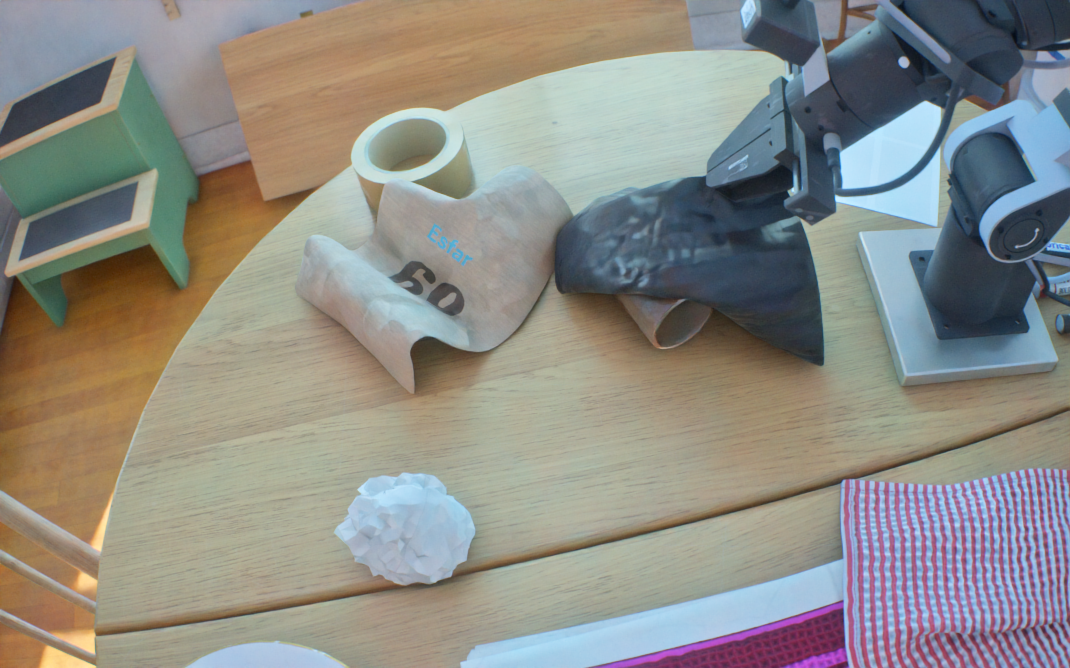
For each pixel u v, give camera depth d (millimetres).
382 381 670
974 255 541
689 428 608
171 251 1776
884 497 551
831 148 475
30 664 1357
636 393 631
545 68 1819
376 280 666
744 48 2041
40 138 1544
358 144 767
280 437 654
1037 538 483
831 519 552
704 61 846
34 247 1657
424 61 1786
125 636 573
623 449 607
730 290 574
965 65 372
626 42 1805
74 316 1852
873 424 587
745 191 564
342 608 567
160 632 572
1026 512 501
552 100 838
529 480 603
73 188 1706
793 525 555
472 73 1810
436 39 1765
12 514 732
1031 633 452
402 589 571
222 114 1958
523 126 820
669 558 556
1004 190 485
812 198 470
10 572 1478
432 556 539
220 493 632
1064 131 456
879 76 434
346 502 614
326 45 1744
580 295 690
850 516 546
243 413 672
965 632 452
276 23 1780
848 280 662
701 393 623
